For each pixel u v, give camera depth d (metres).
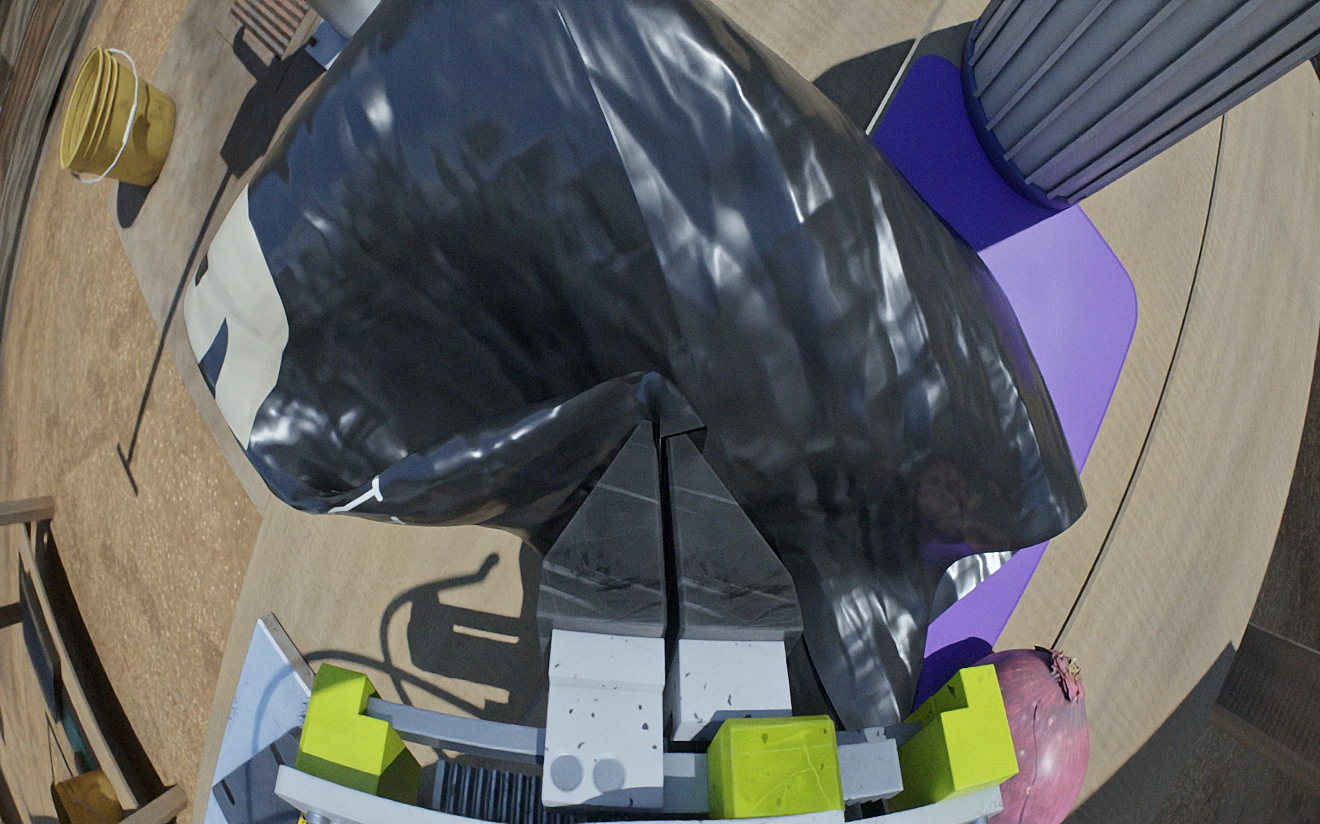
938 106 0.209
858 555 0.198
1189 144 0.193
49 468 1.222
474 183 0.131
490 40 0.120
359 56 0.121
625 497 0.126
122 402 1.133
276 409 0.146
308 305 0.137
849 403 0.150
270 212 0.122
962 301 0.158
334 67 0.124
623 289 0.145
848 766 0.097
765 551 0.118
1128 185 0.200
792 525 0.187
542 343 0.159
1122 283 0.199
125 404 1.131
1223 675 0.189
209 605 1.086
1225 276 0.191
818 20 0.216
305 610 0.243
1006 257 0.207
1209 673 0.191
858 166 0.144
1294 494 0.781
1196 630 0.193
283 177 0.120
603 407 0.156
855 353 0.146
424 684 0.235
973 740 0.094
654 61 0.127
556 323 0.154
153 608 1.121
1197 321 0.195
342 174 0.122
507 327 0.157
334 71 0.123
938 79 0.209
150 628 1.125
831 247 0.142
